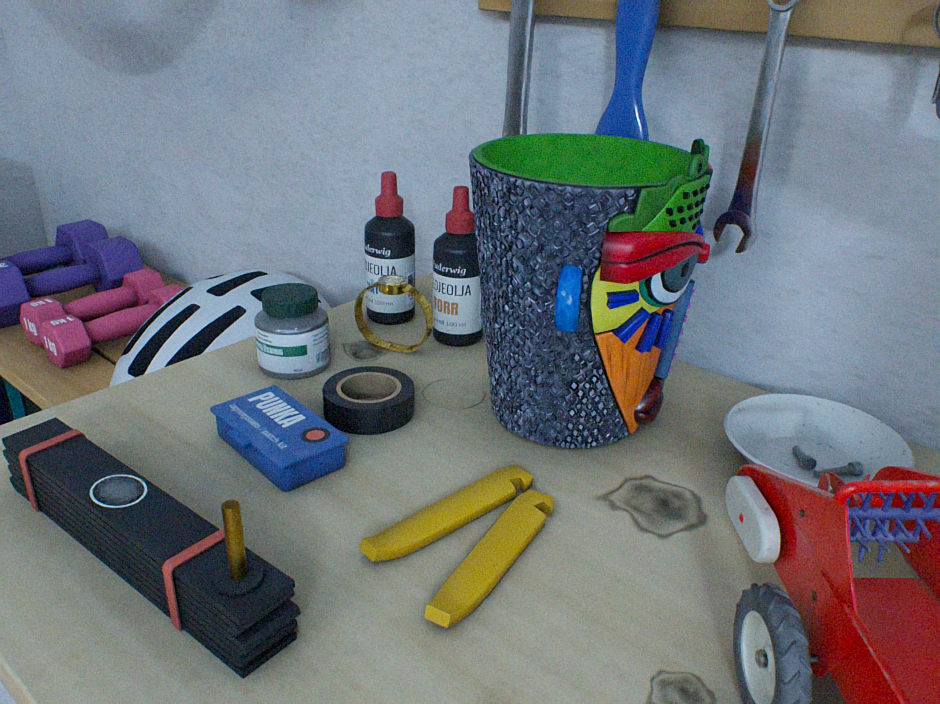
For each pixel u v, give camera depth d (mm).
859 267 552
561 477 493
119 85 1155
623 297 452
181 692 342
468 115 741
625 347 481
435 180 795
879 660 273
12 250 1484
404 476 489
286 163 949
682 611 394
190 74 1025
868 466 500
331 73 847
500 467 500
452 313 639
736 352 634
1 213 1450
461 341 650
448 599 385
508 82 636
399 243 656
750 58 557
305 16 847
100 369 937
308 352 589
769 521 362
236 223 1062
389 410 527
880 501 397
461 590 392
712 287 630
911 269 530
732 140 583
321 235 947
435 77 753
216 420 516
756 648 344
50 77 1297
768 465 502
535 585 407
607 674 358
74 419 536
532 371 495
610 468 503
